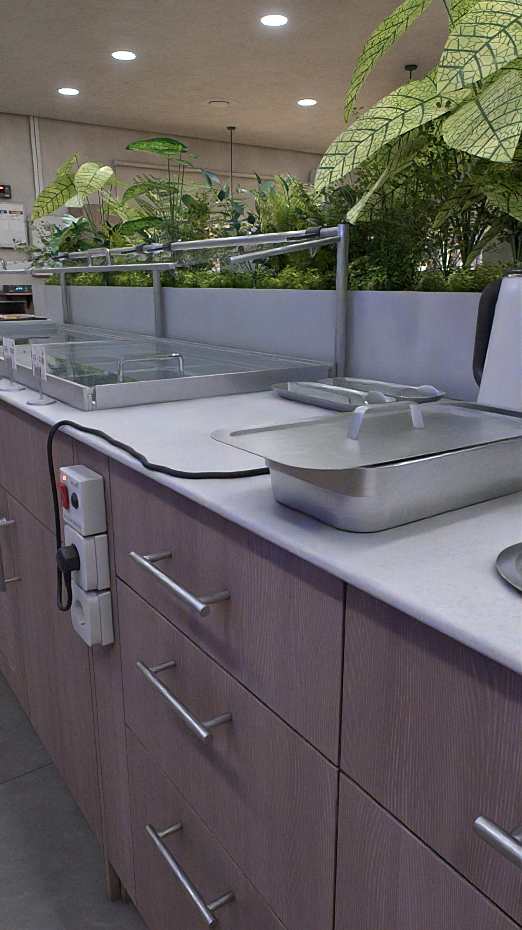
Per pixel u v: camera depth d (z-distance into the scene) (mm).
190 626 776
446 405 774
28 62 5333
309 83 5921
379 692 515
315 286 1528
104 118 7184
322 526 581
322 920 634
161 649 858
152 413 1075
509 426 680
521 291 804
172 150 2137
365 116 1086
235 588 676
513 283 815
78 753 1267
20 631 1522
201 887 867
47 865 1313
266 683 654
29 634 1453
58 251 2854
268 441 603
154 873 1011
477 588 463
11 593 1540
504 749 423
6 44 4925
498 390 837
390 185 1312
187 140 8115
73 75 5674
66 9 4291
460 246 1153
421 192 1328
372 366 1343
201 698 781
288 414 1064
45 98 6389
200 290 1848
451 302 1161
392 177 1306
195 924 904
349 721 552
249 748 702
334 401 1068
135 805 1037
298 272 1542
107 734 1100
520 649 387
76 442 1009
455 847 472
